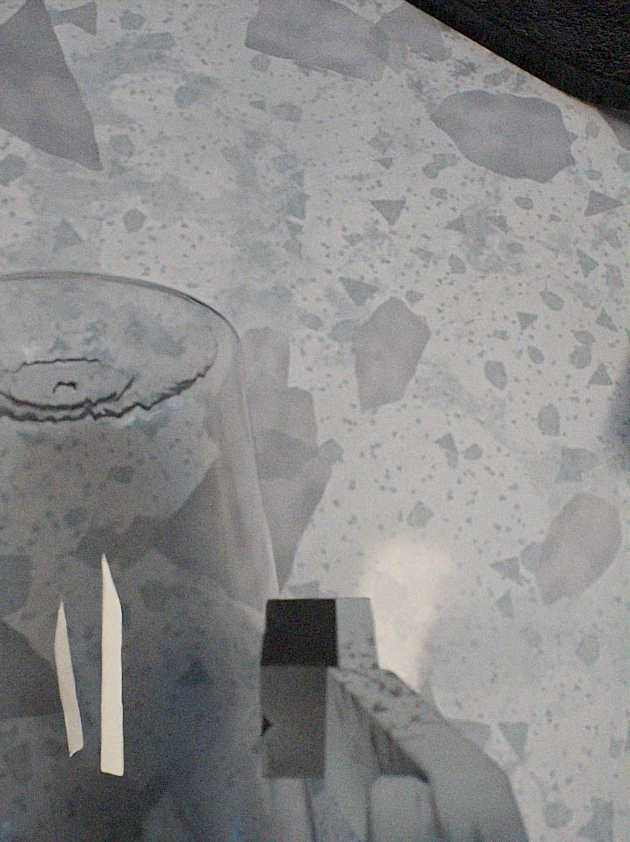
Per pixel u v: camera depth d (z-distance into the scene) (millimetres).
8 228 170
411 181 199
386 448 169
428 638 156
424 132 206
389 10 221
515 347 186
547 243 201
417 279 188
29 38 191
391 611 156
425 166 202
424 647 155
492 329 187
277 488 161
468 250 194
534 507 172
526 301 192
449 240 194
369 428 170
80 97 187
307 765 88
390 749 72
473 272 192
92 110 187
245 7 210
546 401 183
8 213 172
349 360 176
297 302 179
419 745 70
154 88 193
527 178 208
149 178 183
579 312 194
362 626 90
